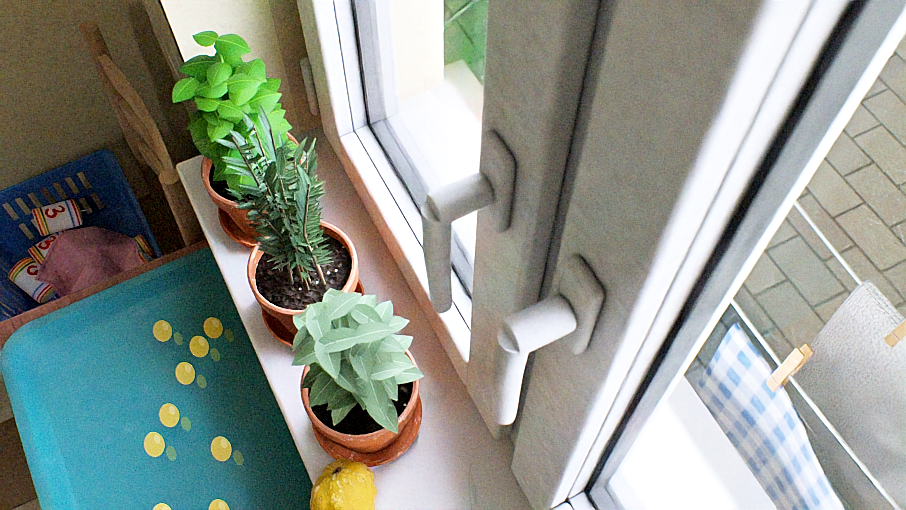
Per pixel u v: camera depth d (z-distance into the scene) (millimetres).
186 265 1069
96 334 1046
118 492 949
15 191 1456
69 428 985
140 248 1505
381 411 724
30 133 1500
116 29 1413
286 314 813
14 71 1385
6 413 1870
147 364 1026
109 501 944
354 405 745
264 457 969
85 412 995
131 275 1092
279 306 832
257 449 974
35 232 1543
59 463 962
